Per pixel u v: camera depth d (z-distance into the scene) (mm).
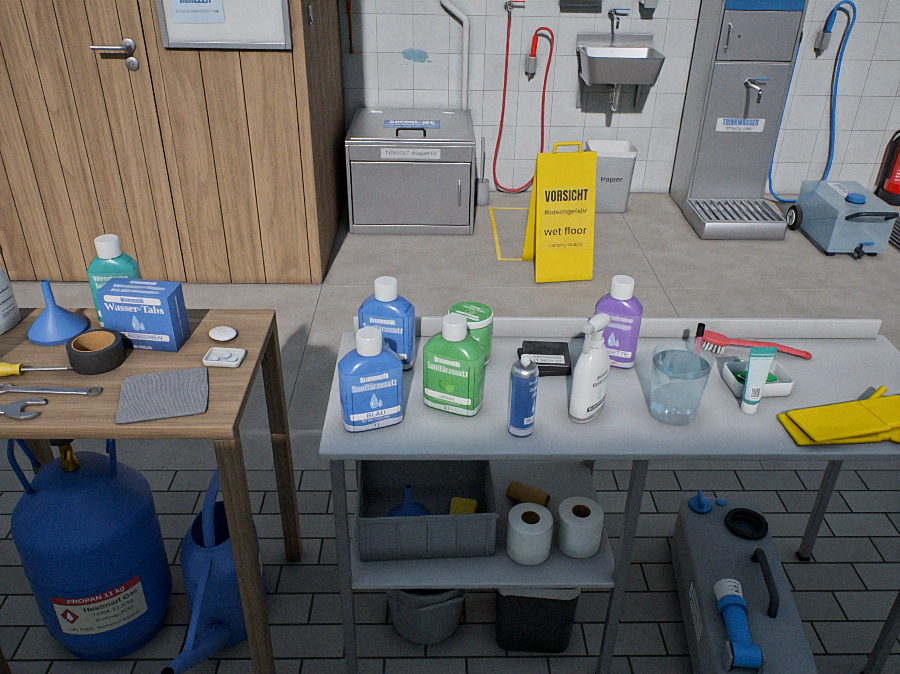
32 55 3081
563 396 1619
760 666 1632
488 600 2058
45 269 3555
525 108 4503
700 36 4212
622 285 1621
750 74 4082
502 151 4629
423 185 4015
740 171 4352
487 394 1620
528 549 1684
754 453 1472
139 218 3440
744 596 1833
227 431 1415
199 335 1687
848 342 1834
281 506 2055
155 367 1575
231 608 1863
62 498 1671
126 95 3168
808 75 4445
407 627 1904
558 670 1880
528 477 1962
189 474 2465
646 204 4606
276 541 2225
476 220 4339
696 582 1876
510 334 1820
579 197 3582
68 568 1682
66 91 3155
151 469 2482
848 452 1479
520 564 1713
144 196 3389
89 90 3155
